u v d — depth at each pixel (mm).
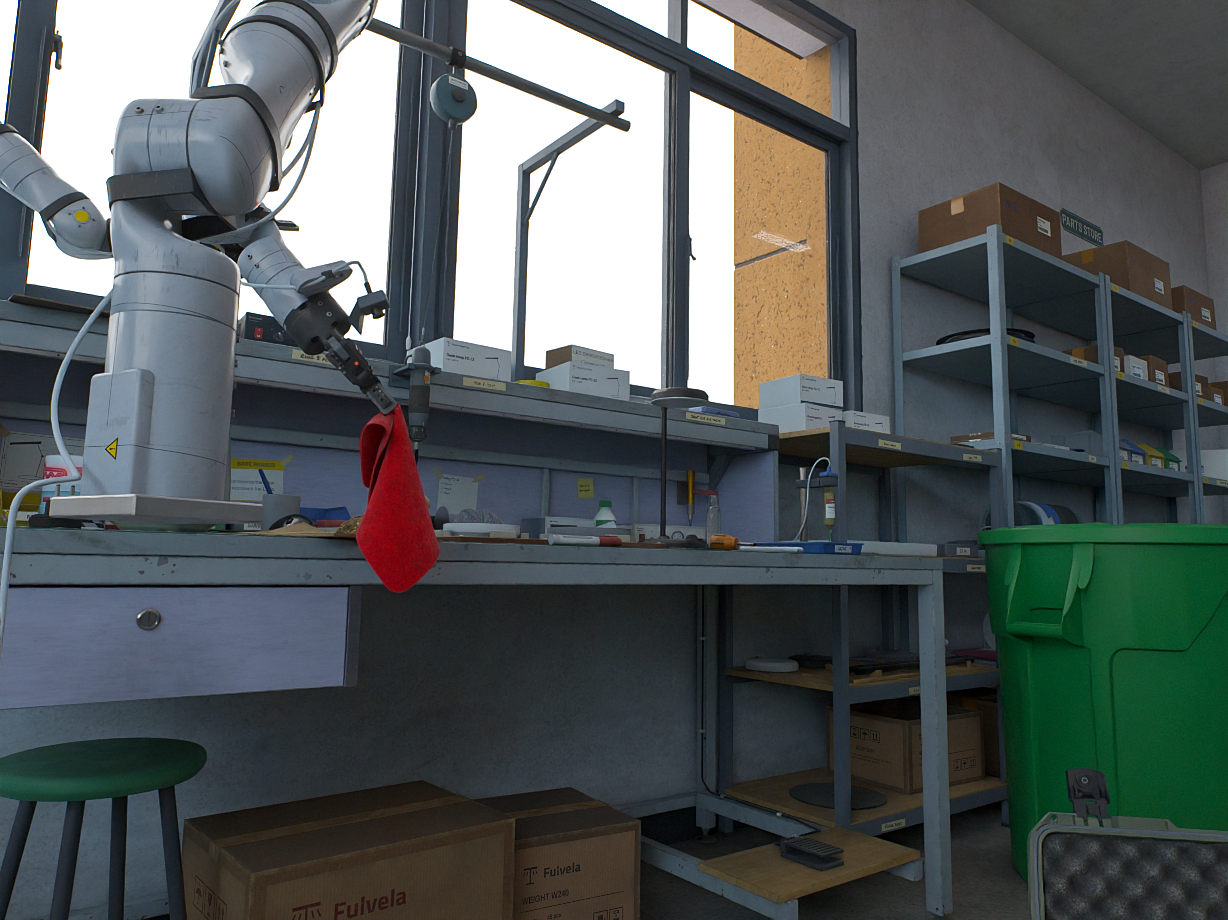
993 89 3842
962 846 2387
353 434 1882
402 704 1950
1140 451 3551
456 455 2006
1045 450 2961
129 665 969
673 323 2579
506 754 2096
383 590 1948
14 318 1330
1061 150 4192
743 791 2421
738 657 2590
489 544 1248
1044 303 3577
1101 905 1163
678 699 2436
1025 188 3937
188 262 670
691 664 2476
